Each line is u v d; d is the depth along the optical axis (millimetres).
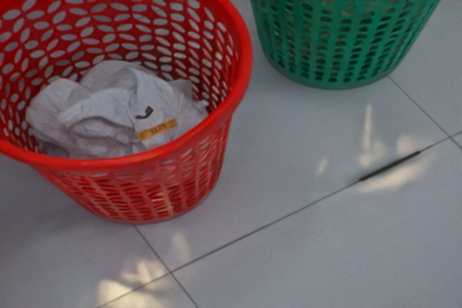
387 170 1608
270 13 1442
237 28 1178
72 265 1536
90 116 1250
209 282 1516
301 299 1498
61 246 1553
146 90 1274
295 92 1690
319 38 1440
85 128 1264
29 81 1404
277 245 1545
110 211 1456
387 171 1607
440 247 1536
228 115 1128
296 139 1642
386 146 1631
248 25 1766
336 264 1526
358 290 1503
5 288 1519
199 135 1104
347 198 1584
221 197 1590
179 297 1504
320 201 1582
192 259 1536
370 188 1592
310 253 1536
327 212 1572
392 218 1564
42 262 1540
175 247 1547
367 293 1500
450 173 1602
